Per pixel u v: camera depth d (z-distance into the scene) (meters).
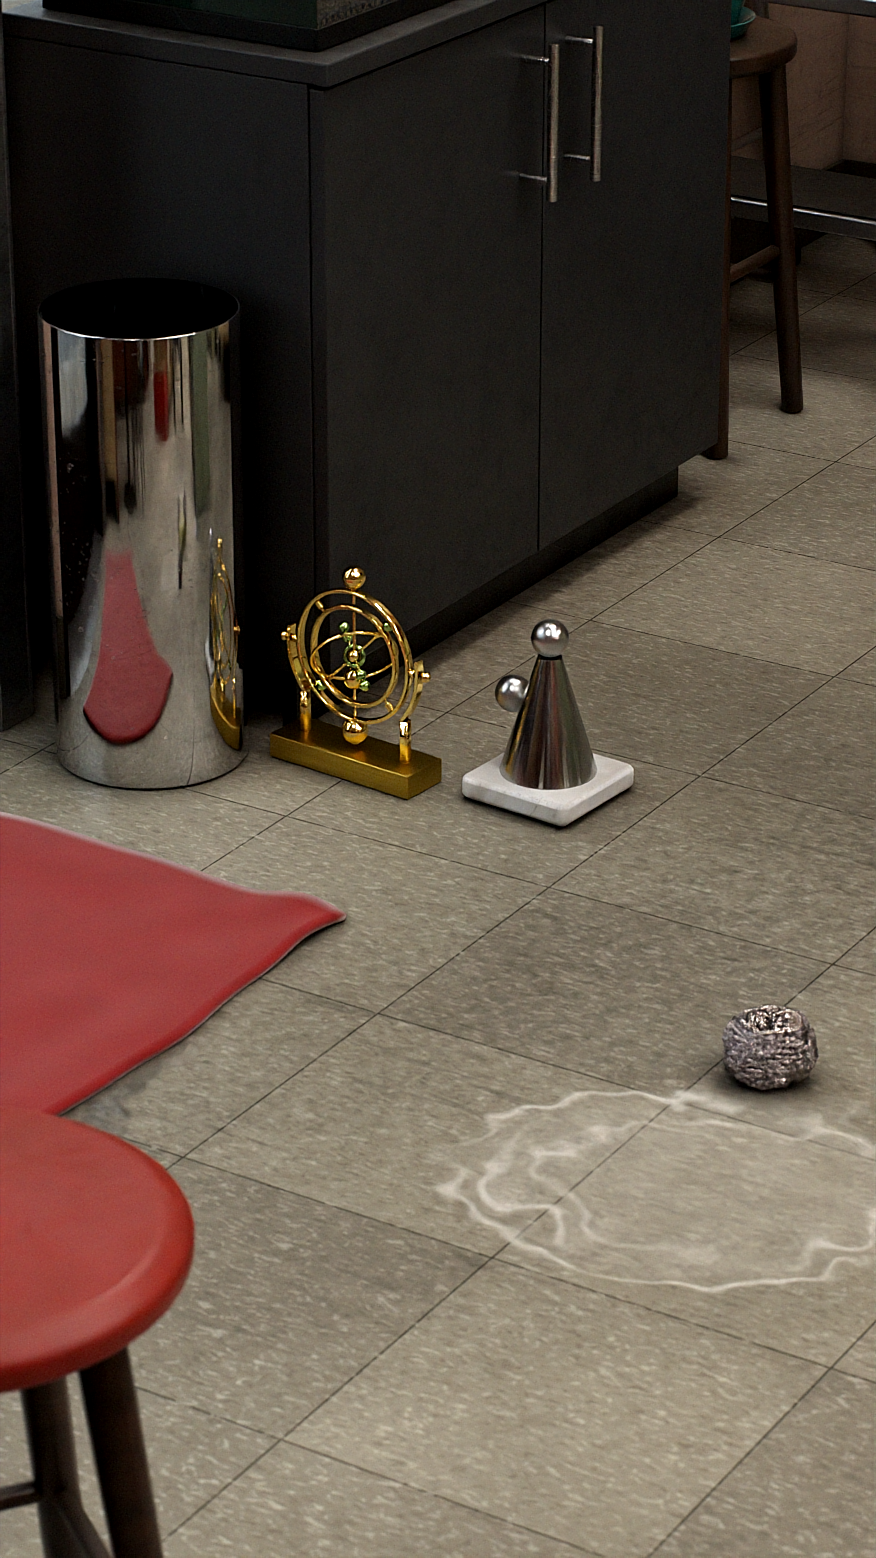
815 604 4.470
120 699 3.969
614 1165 3.327
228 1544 2.837
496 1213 3.256
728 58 4.539
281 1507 2.879
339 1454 2.940
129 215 4.007
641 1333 3.091
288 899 3.750
